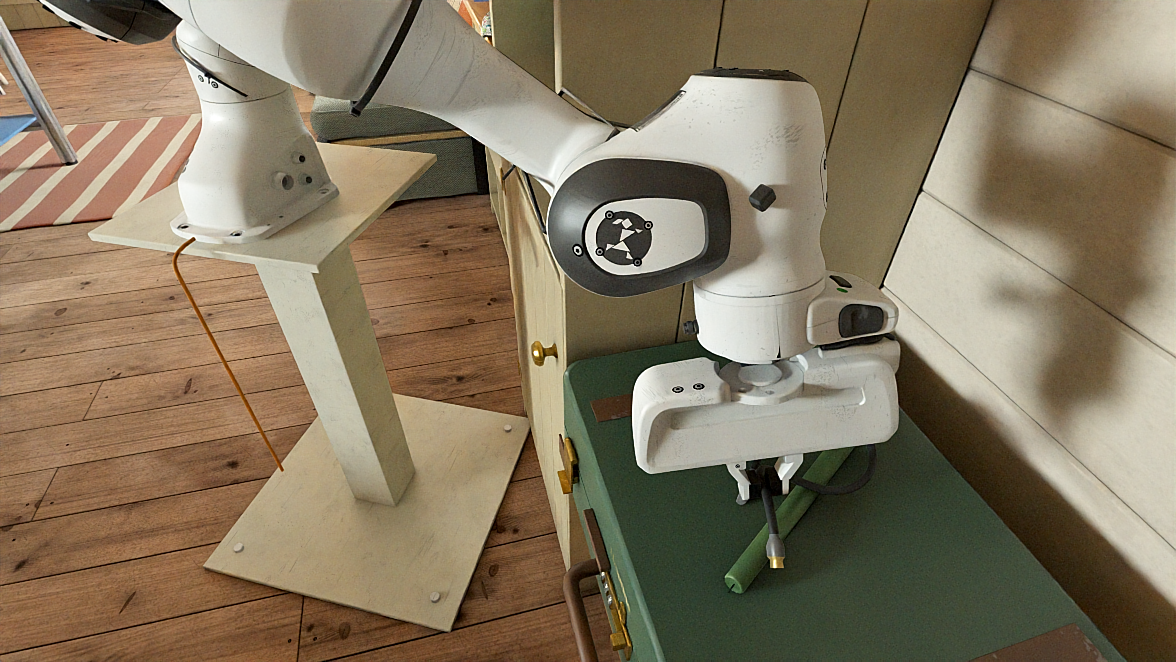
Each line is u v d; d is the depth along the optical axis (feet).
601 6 1.556
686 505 1.783
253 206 2.360
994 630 1.494
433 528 3.970
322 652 3.372
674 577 1.604
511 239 3.592
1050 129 1.749
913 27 1.830
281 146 2.425
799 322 1.206
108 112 10.361
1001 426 2.092
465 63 1.295
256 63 1.053
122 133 9.525
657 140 1.092
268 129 2.380
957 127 2.072
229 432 4.645
